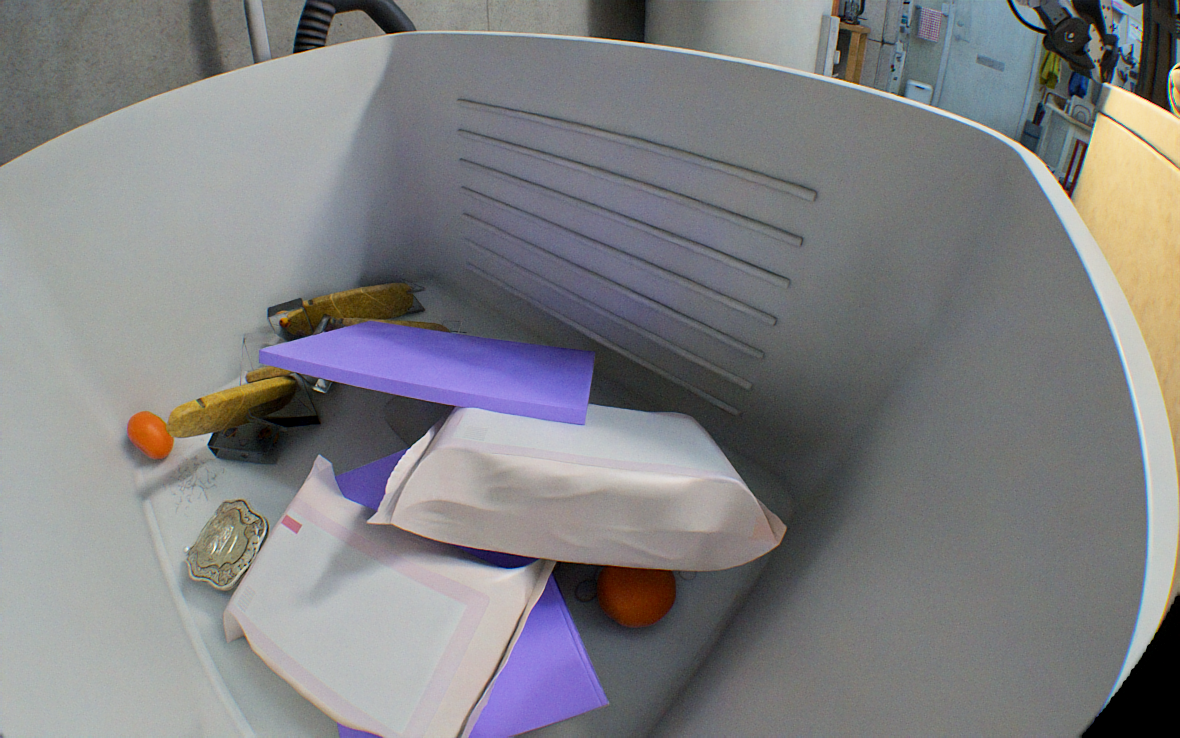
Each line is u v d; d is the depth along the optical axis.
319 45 0.466
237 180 0.395
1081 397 0.051
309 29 0.451
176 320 0.382
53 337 0.278
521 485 0.208
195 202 0.369
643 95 0.311
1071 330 0.065
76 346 0.302
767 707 0.103
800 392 0.305
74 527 0.175
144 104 0.304
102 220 0.303
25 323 0.244
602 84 0.330
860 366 0.265
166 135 0.329
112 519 0.233
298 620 0.197
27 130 0.340
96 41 0.375
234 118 0.373
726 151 0.285
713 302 0.334
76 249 0.289
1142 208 0.130
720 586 0.275
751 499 0.207
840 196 0.242
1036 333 0.084
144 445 0.326
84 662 0.097
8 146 0.323
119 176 0.306
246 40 0.533
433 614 0.193
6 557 0.093
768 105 0.253
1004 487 0.067
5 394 0.171
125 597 0.179
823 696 0.079
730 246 0.308
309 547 0.234
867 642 0.082
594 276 0.406
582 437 0.245
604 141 0.349
